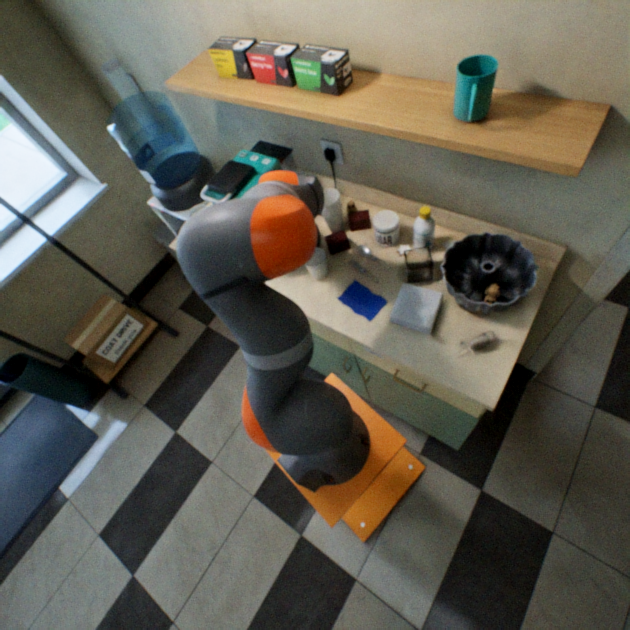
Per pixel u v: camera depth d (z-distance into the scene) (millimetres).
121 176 2124
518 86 778
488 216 1116
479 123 756
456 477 1651
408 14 782
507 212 1063
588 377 1753
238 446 1917
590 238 979
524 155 687
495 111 765
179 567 1682
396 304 1085
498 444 1685
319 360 1684
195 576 1651
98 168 2003
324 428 725
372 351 1096
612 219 902
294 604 1529
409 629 1419
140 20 1262
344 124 871
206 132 1615
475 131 746
